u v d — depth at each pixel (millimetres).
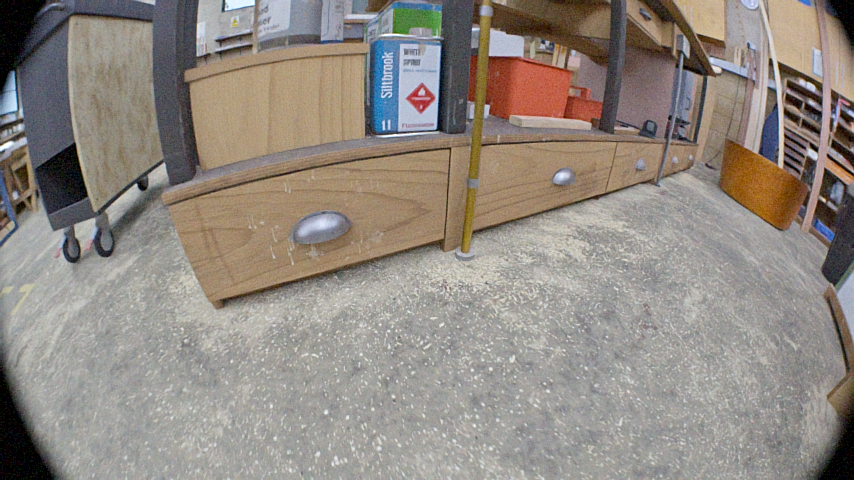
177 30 189
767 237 774
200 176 312
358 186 434
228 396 276
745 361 286
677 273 549
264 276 415
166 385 249
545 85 684
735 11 1101
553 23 775
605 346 389
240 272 387
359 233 475
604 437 257
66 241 339
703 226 797
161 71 202
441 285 515
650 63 947
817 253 650
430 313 456
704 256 616
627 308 460
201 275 349
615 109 722
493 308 470
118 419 154
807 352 209
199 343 336
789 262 574
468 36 409
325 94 383
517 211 660
